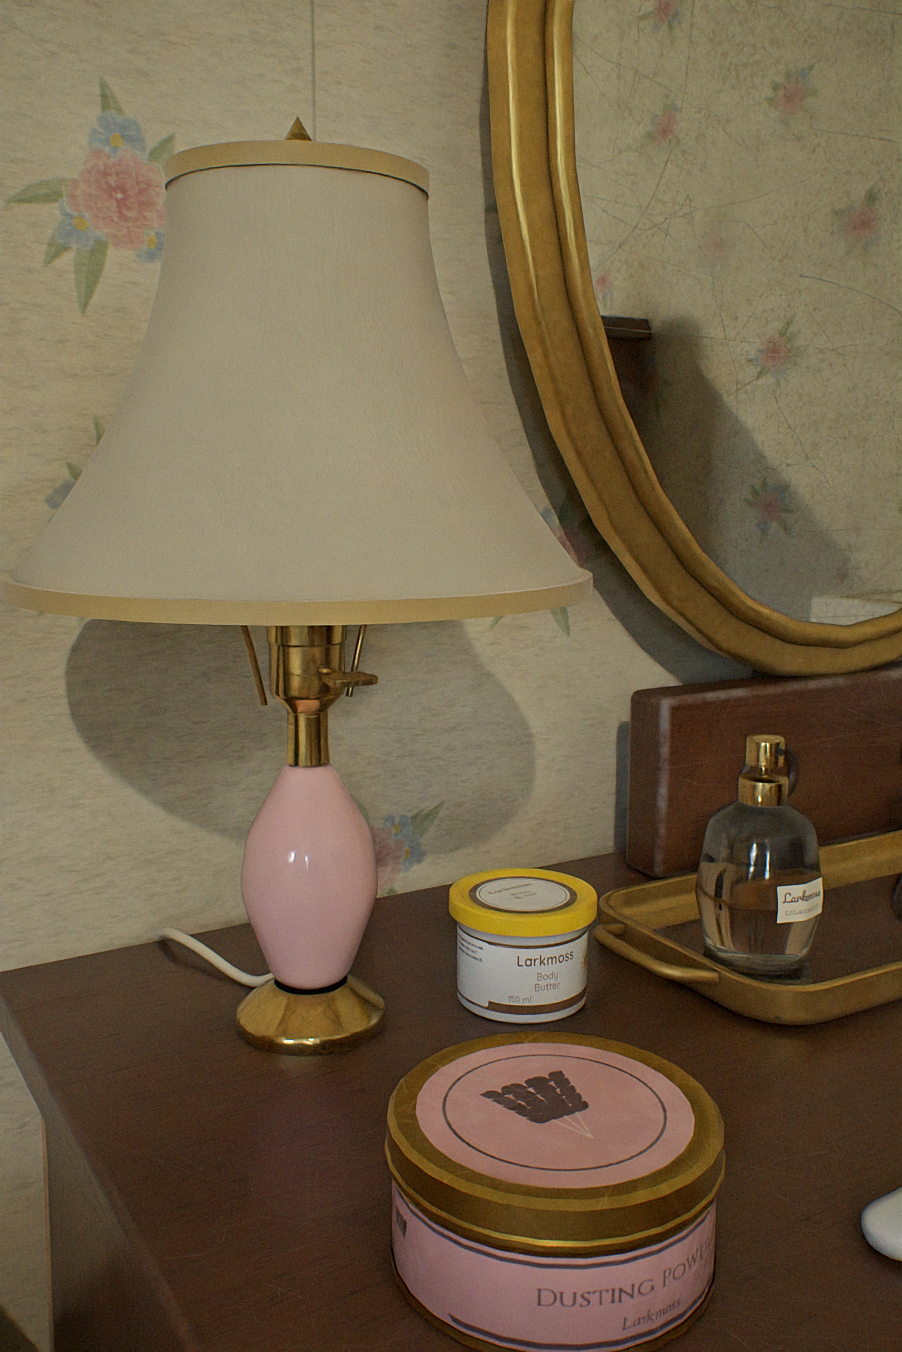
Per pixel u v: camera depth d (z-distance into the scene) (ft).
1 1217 2.157
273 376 1.464
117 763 2.141
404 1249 1.241
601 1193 1.135
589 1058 1.396
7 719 2.036
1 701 2.027
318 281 1.489
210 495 1.424
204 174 1.512
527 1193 1.134
